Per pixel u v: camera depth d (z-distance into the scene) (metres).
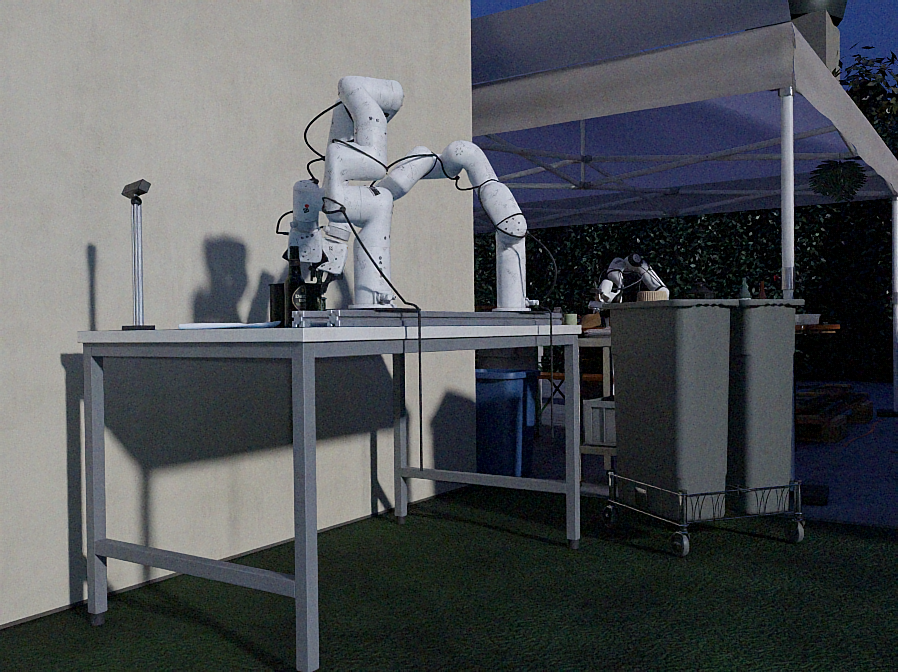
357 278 2.185
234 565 2.054
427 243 3.980
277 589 1.945
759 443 3.041
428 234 3.987
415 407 3.895
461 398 4.217
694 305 2.905
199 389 2.869
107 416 2.580
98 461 2.327
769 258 12.031
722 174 7.833
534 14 4.296
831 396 6.402
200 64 2.880
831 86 4.508
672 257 12.429
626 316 3.198
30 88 2.384
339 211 2.145
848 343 11.481
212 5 2.924
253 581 1.986
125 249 2.634
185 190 2.825
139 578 2.671
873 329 11.352
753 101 5.944
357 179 2.193
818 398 5.887
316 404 3.347
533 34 4.353
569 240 13.536
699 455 2.955
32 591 2.383
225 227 2.967
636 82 4.185
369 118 2.162
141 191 2.199
